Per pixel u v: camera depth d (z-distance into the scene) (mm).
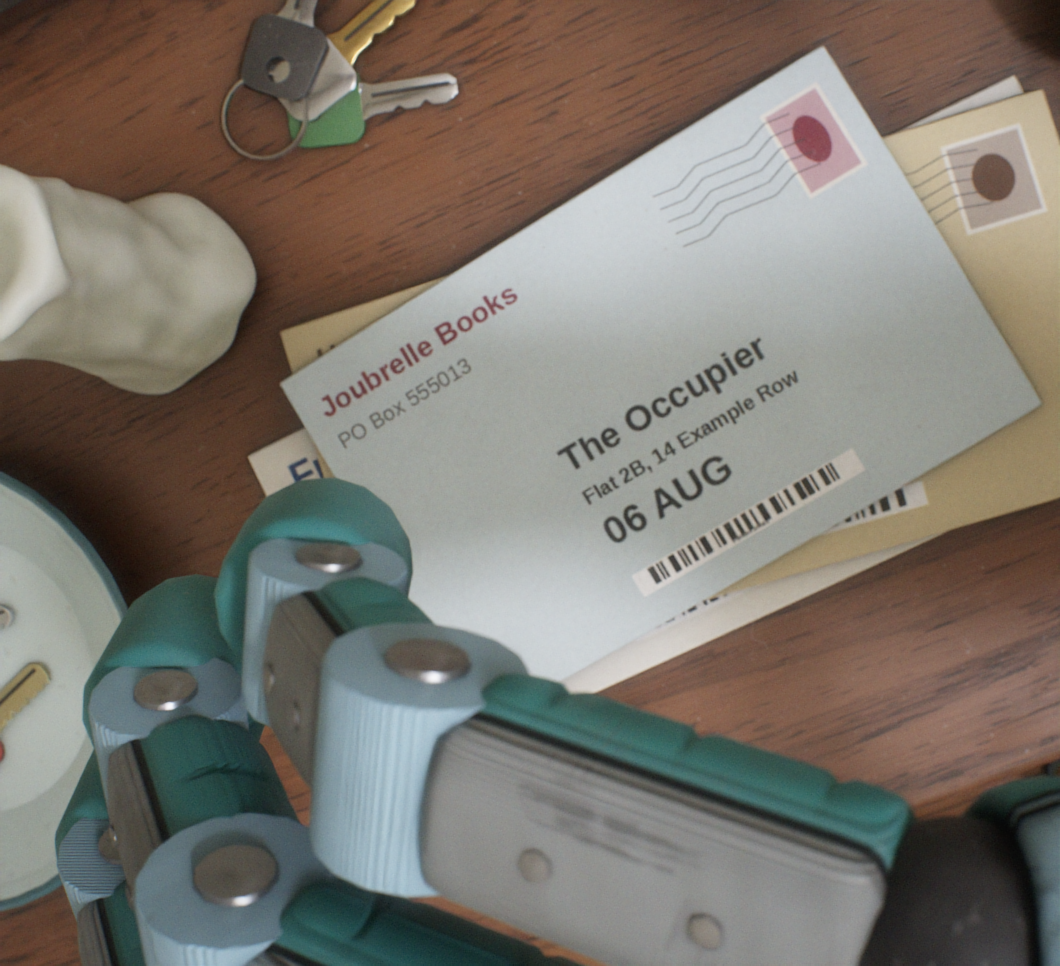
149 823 107
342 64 385
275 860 100
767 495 371
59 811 401
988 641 373
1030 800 76
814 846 75
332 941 93
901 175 362
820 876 73
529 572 382
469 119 385
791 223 366
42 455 409
